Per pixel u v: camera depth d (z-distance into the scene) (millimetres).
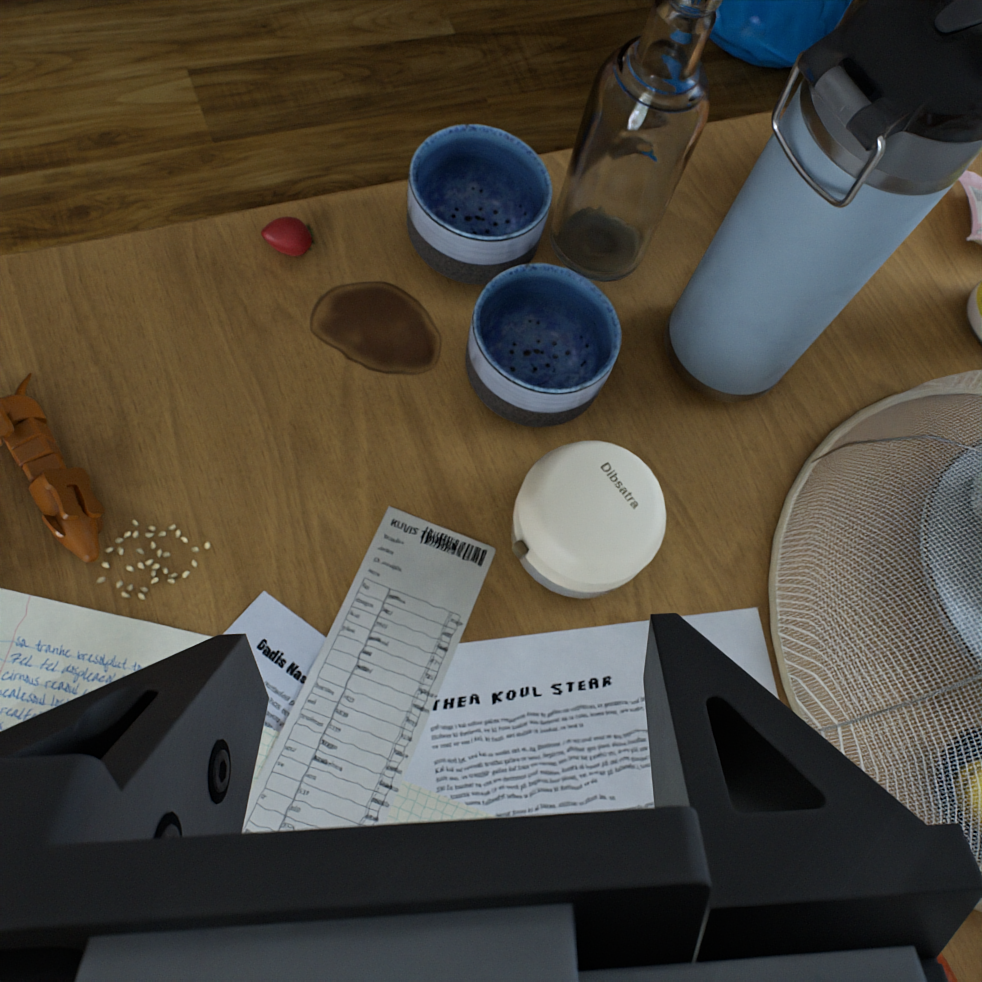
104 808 82
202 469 457
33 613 410
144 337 476
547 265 479
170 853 74
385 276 522
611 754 446
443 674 444
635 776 445
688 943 81
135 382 466
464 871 73
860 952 76
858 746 439
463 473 487
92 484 442
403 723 431
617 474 442
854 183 342
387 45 1491
